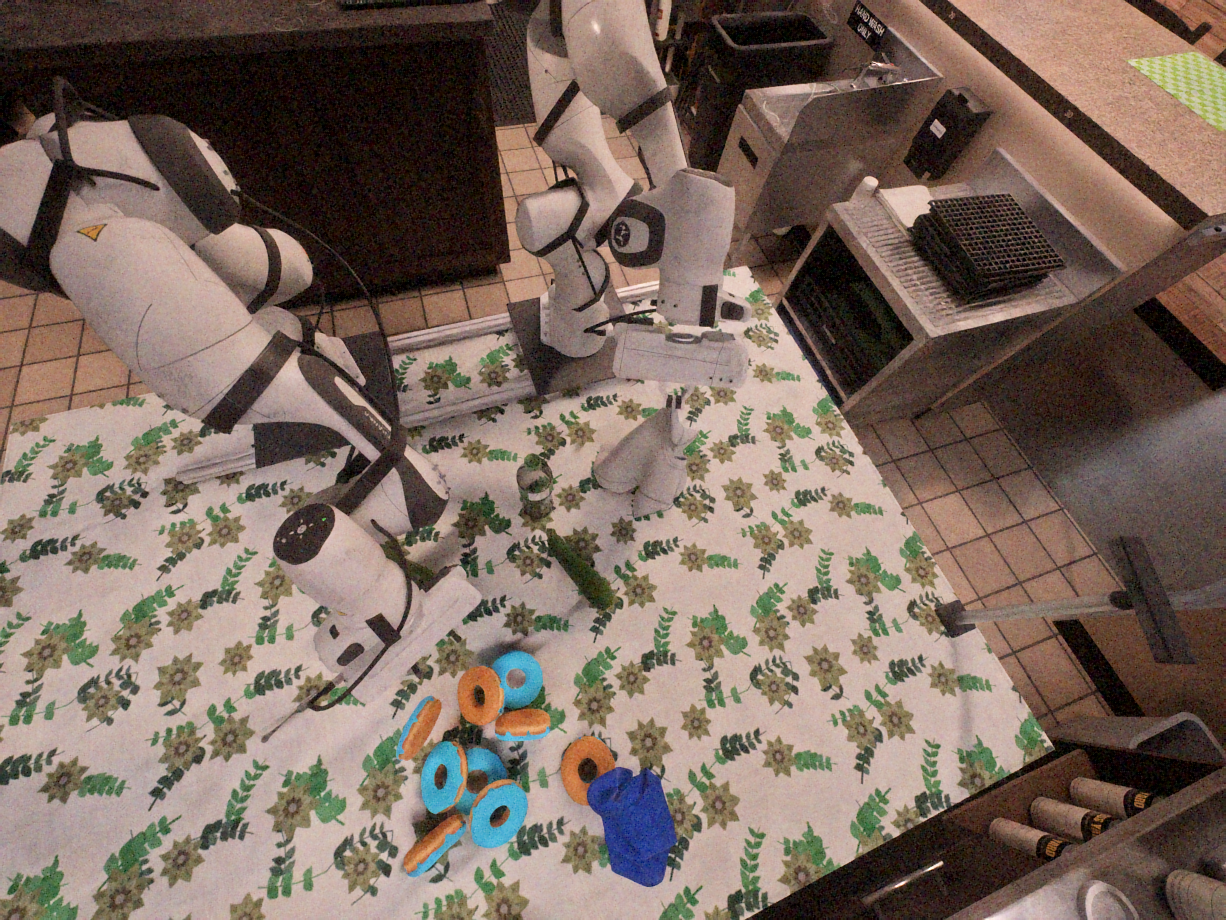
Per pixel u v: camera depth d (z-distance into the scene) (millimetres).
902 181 1887
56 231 374
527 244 818
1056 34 1489
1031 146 1456
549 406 1099
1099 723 1501
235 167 1514
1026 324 1480
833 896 883
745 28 2069
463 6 1363
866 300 1821
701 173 548
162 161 404
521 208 794
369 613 533
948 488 1962
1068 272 1420
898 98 1659
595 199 797
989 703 890
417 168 1692
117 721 776
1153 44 1511
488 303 2204
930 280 1398
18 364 1885
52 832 710
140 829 719
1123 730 1400
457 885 719
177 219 430
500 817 744
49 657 807
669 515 1004
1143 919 696
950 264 1360
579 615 903
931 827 989
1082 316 1512
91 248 355
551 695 840
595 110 756
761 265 2453
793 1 2180
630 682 859
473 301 2203
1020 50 1423
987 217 1389
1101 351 2371
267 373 444
